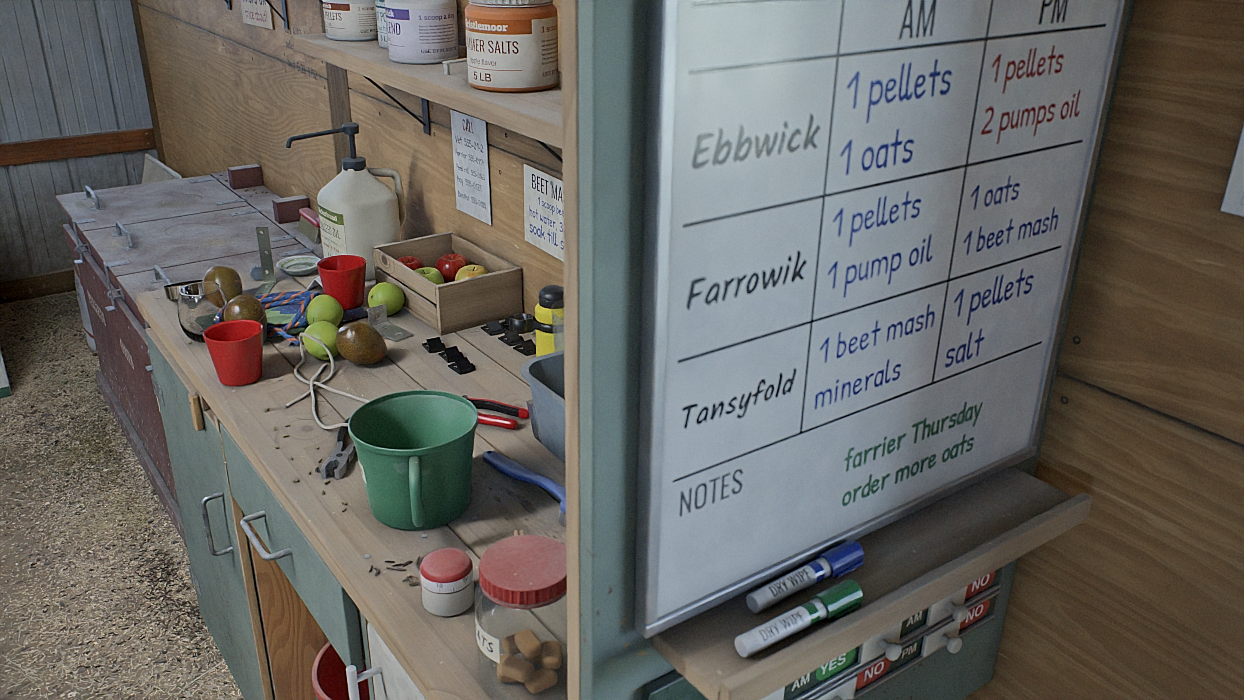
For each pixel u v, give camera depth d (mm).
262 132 3237
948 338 930
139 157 4613
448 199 2235
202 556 2222
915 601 890
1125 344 1025
